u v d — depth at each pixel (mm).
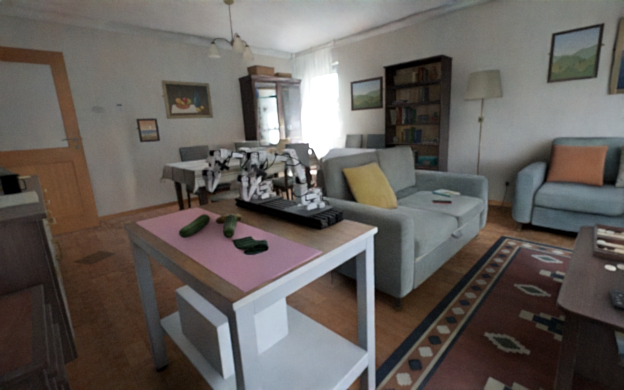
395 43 4308
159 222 1254
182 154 3601
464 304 1774
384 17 4010
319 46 5265
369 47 4630
